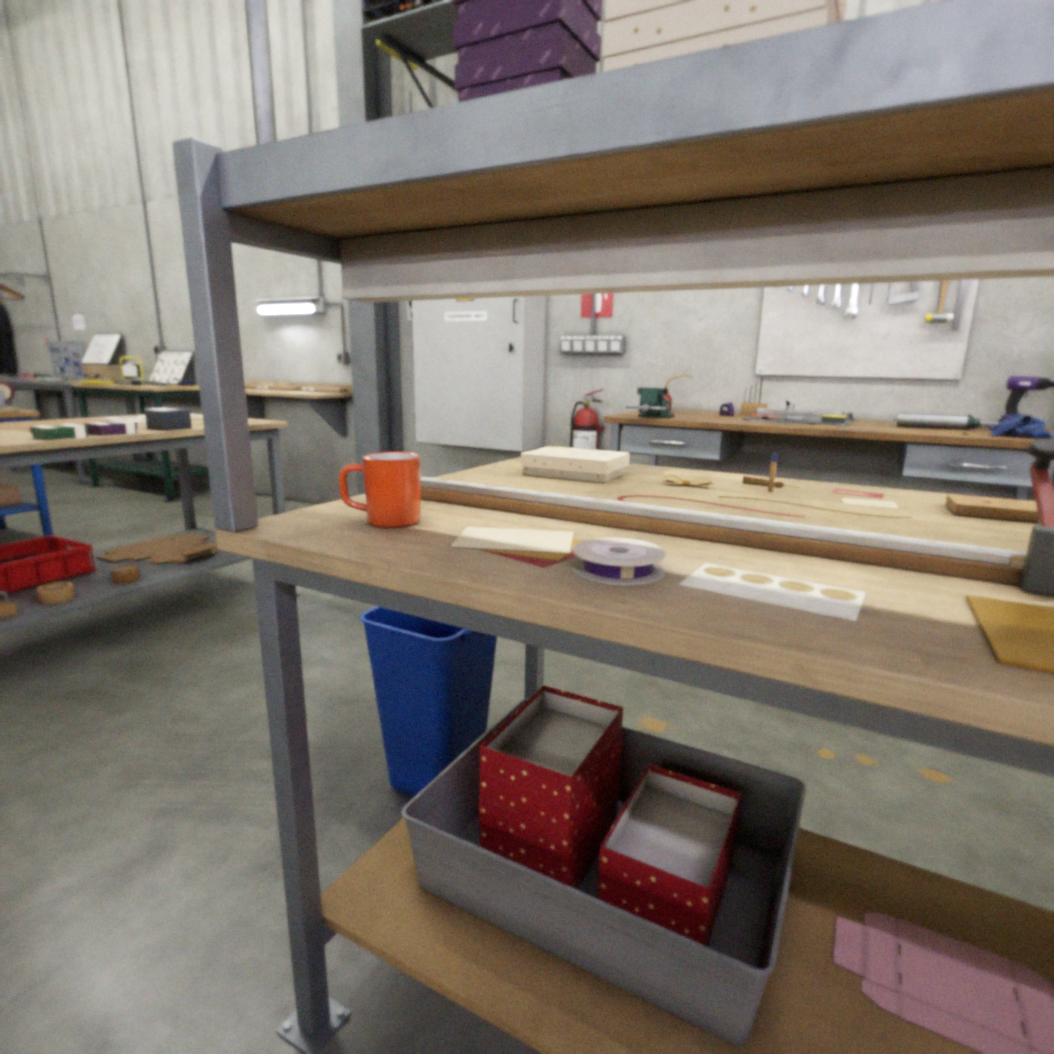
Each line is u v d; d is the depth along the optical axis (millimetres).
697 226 681
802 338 3114
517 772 1046
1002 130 464
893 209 596
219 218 753
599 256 739
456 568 703
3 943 1227
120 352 5879
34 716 2001
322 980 1064
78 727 1946
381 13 3233
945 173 566
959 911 1081
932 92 417
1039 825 1606
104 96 5284
